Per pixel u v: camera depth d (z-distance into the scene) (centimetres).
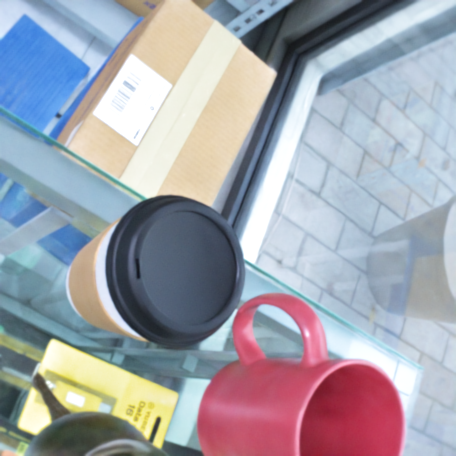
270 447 30.5
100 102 71.7
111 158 71.6
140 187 73.0
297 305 33.0
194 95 79.0
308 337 32.0
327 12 143.7
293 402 30.2
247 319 37.6
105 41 133.0
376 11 131.2
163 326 25.0
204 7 125.9
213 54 81.6
